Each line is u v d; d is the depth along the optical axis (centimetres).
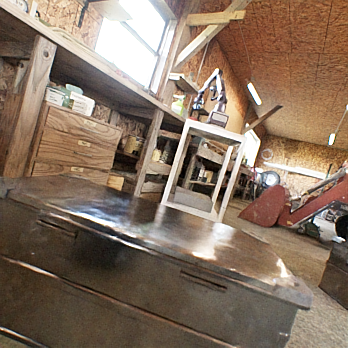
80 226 51.7
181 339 50.7
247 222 301.1
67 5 169.6
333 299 136.9
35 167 121.6
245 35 335.1
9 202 53.8
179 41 281.3
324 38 293.2
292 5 257.1
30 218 54.9
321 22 269.0
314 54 330.5
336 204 304.2
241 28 322.2
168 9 261.1
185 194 206.8
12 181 60.6
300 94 474.0
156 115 202.2
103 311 53.0
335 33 279.6
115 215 59.7
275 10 271.3
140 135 280.2
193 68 336.1
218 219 198.3
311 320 105.6
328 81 391.3
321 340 92.9
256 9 278.6
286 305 47.7
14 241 55.5
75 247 53.5
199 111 375.5
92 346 53.5
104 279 52.8
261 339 48.5
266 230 285.7
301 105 529.8
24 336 55.7
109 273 52.6
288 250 219.8
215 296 49.4
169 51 280.3
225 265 48.9
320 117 568.3
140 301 51.7
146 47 263.9
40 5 155.7
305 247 255.6
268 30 309.3
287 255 201.4
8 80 152.3
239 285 47.4
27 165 120.3
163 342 51.3
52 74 170.4
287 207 309.4
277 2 259.1
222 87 218.4
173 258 49.2
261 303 48.3
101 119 224.7
